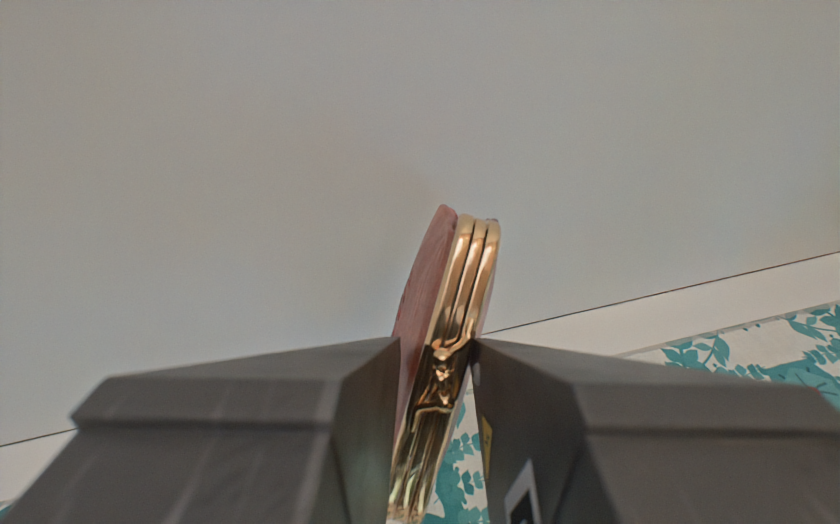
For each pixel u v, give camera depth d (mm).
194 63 141
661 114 201
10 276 190
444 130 182
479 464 260
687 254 304
